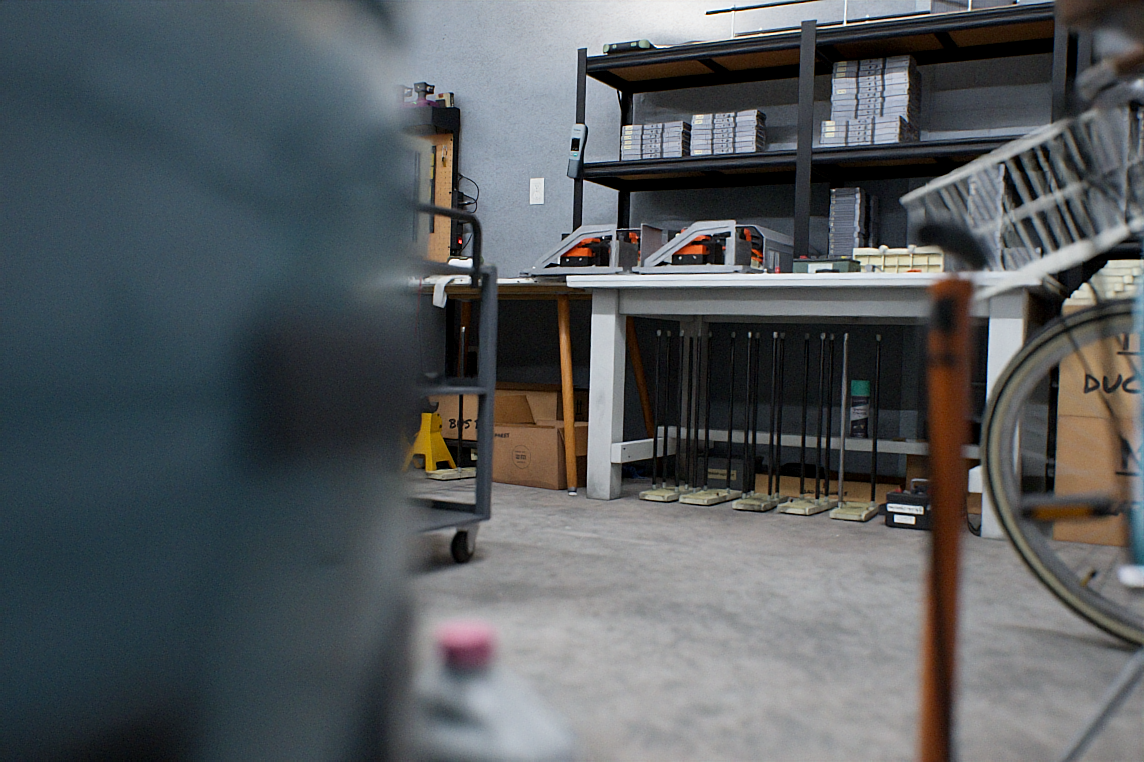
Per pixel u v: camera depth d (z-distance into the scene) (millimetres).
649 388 4683
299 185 304
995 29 3742
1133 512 1238
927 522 924
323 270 317
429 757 788
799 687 1700
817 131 4319
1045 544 2043
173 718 251
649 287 3675
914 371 4139
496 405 4265
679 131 4396
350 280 336
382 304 364
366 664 368
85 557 230
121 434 238
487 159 5068
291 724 314
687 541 3006
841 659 1866
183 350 256
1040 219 3934
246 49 284
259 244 284
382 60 399
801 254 3860
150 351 245
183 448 257
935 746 1056
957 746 1459
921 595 2397
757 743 1448
